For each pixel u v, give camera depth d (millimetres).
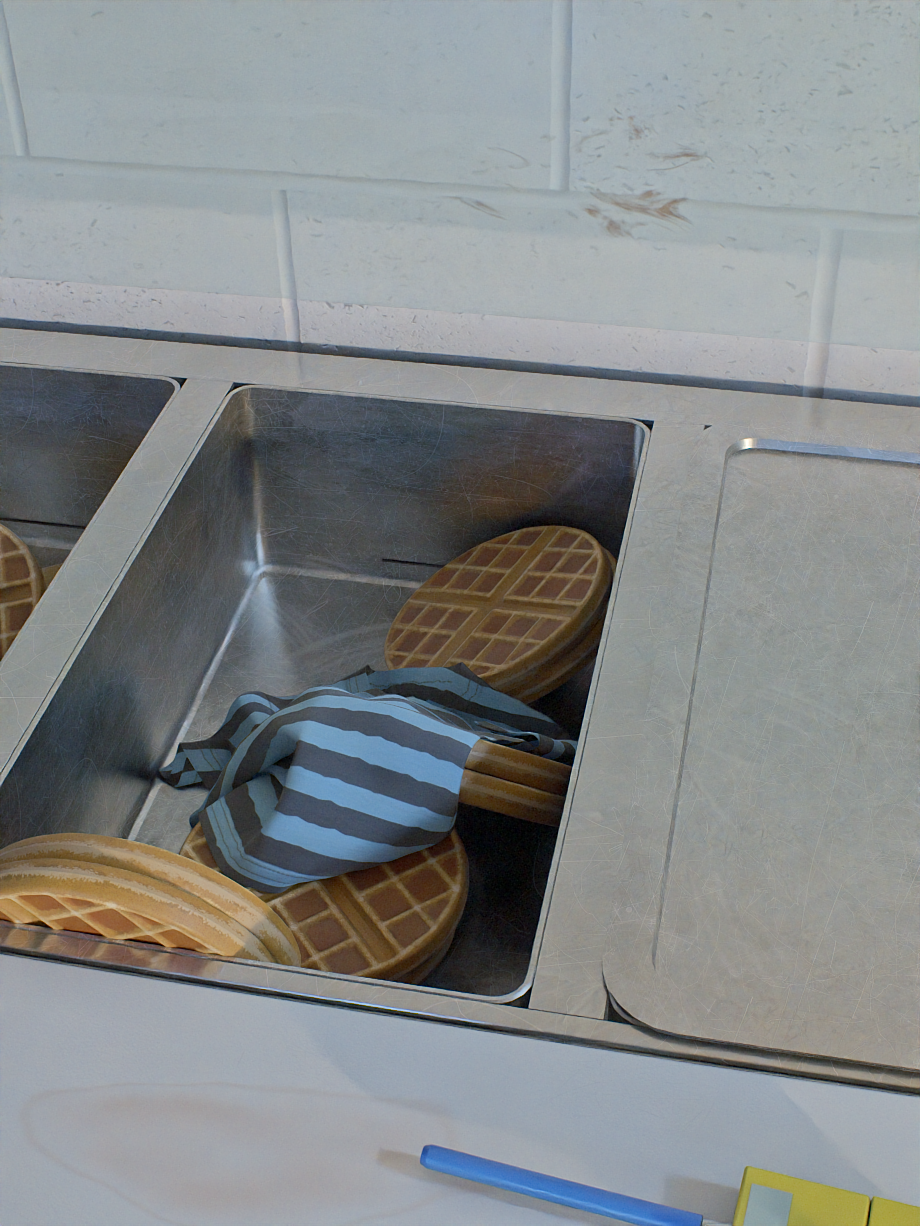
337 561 1298
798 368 1191
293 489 1262
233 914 806
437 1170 692
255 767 1008
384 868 964
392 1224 682
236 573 1260
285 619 1264
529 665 1089
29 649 979
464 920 1028
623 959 783
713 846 847
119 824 1074
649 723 911
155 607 1096
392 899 948
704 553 1031
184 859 804
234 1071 743
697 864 838
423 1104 728
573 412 1172
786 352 1185
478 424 1189
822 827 856
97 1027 764
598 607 1111
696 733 913
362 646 1237
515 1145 711
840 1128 713
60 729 963
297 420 1220
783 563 1032
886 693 936
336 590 1291
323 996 776
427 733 946
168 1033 760
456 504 1239
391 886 955
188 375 1223
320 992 777
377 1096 732
